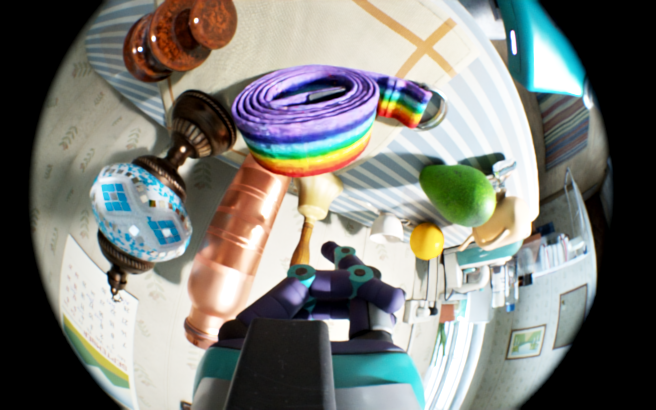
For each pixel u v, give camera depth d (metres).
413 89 0.105
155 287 0.198
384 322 0.052
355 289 0.071
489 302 0.428
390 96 0.119
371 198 0.277
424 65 0.092
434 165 0.165
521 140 0.095
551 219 0.701
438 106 0.118
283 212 0.392
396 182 0.226
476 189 0.115
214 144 0.188
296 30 0.092
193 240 0.276
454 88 0.097
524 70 0.080
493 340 0.775
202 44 0.062
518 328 0.572
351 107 0.073
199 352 0.184
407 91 0.111
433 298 0.517
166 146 0.303
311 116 0.073
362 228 0.479
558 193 0.637
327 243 0.124
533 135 0.538
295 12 0.078
